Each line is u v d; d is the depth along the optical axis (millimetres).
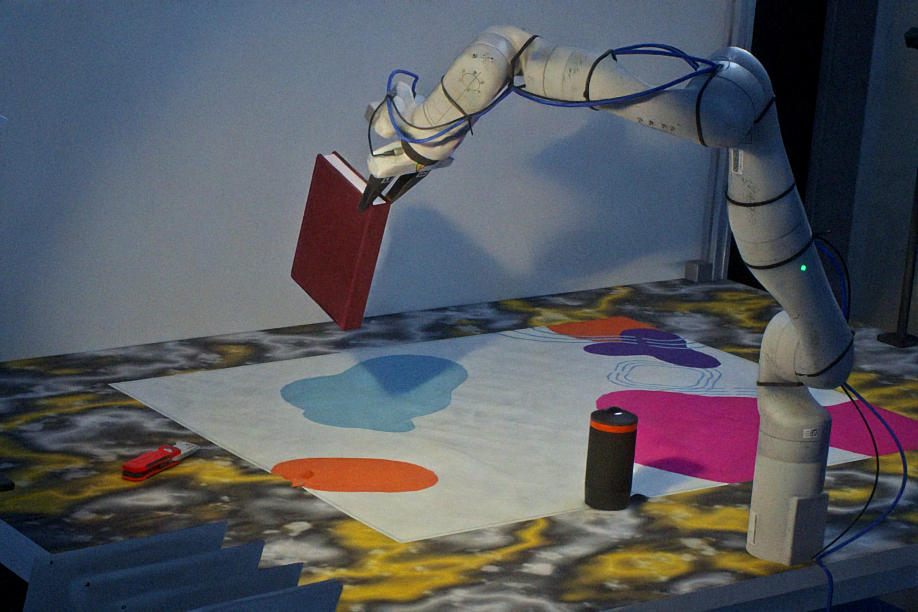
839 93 6114
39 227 3851
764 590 3090
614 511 3301
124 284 3968
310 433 3581
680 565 3106
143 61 3870
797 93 6122
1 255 3828
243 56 3971
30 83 3771
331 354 4010
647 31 4432
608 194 4492
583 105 2837
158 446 3491
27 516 3177
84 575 2204
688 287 4585
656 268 4611
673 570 3087
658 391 3882
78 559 2187
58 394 3721
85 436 3521
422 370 3940
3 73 3740
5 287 3848
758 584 3080
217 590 2132
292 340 4088
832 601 3184
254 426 3603
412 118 3094
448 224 4304
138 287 3984
